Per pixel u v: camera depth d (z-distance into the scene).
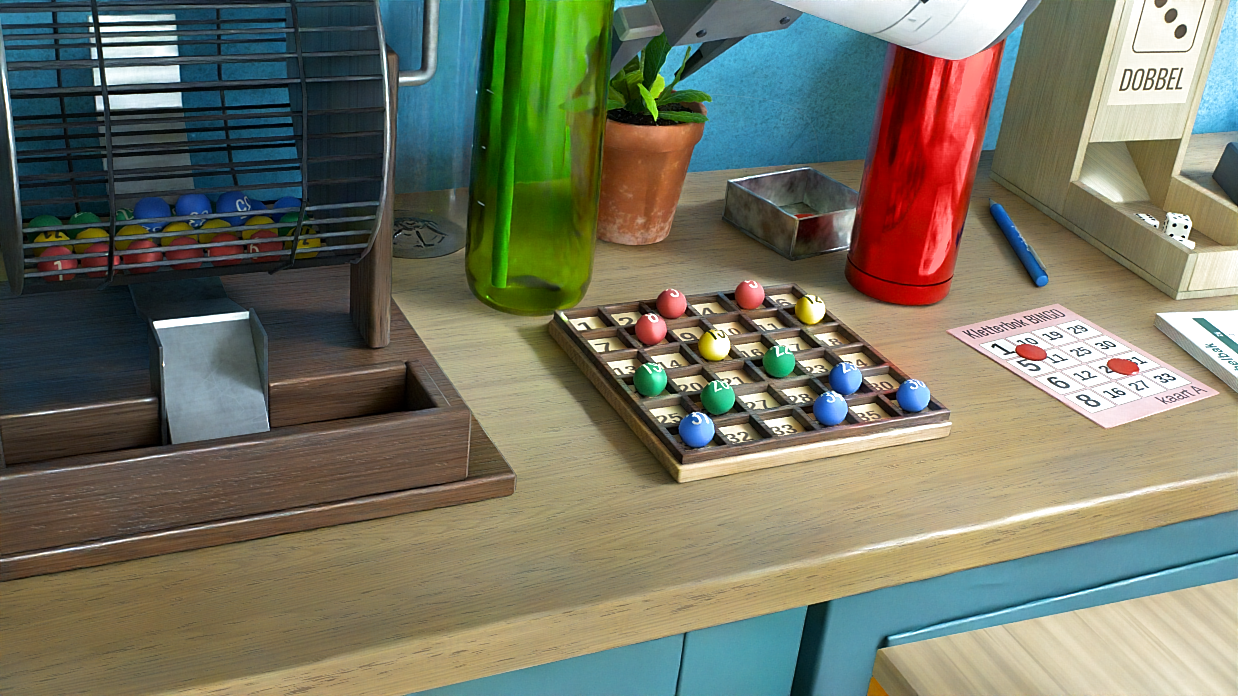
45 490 0.589
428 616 0.611
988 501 0.734
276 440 0.624
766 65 1.104
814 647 0.734
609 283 0.914
